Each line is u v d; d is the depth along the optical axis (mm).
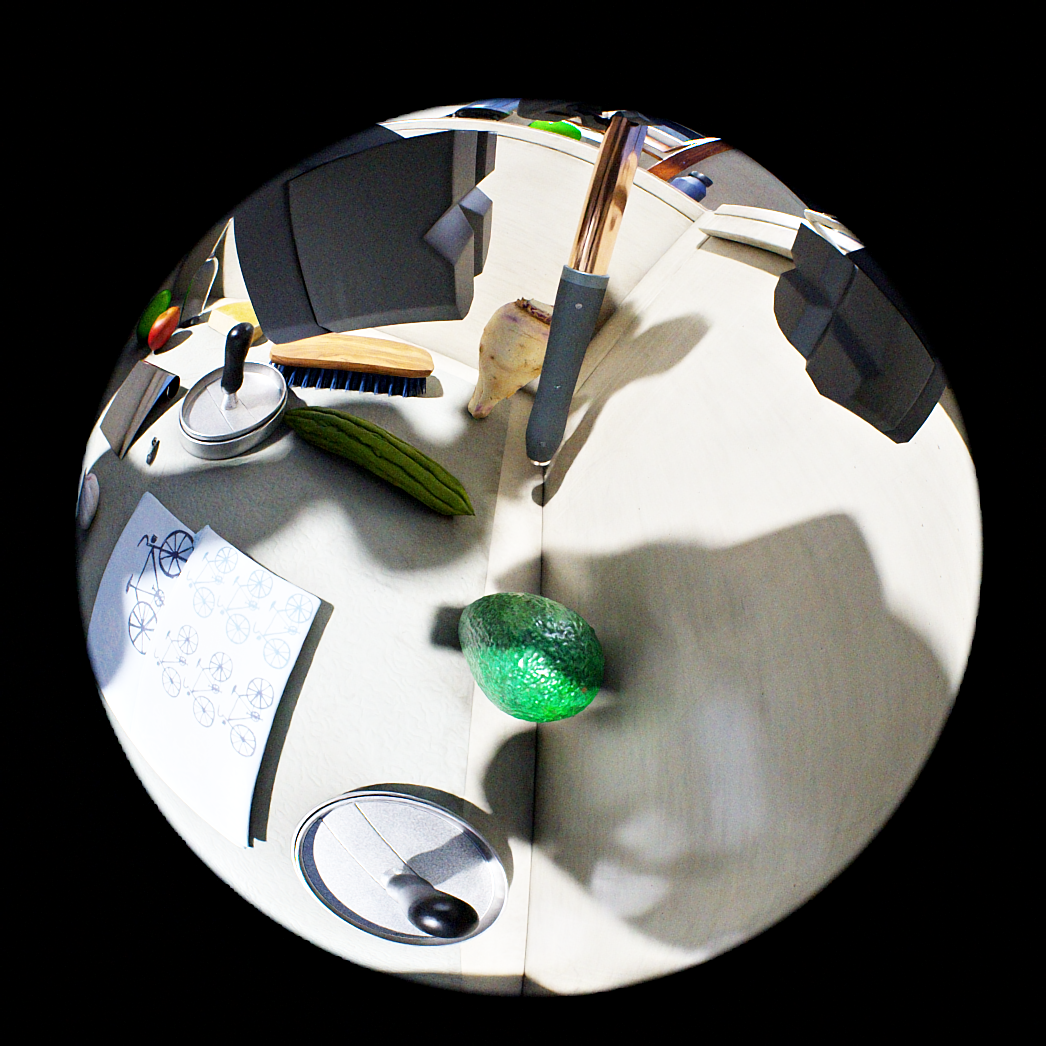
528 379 370
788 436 146
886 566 83
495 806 202
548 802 204
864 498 99
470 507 313
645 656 192
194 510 192
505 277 396
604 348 407
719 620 157
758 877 65
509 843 188
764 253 169
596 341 441
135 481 153
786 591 128
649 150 754
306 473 269
